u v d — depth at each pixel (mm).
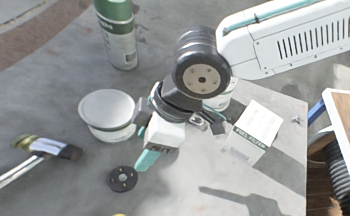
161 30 1889
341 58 2616
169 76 367
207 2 2259
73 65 617
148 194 532
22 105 542
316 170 1575
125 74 654
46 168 498
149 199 528
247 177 635
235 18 317
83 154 527
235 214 578
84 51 646
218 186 596
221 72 313
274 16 293
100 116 498
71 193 489
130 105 532
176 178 570
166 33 1892
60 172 500
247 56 312
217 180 602
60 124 542
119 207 502
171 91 340
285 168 690
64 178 497
